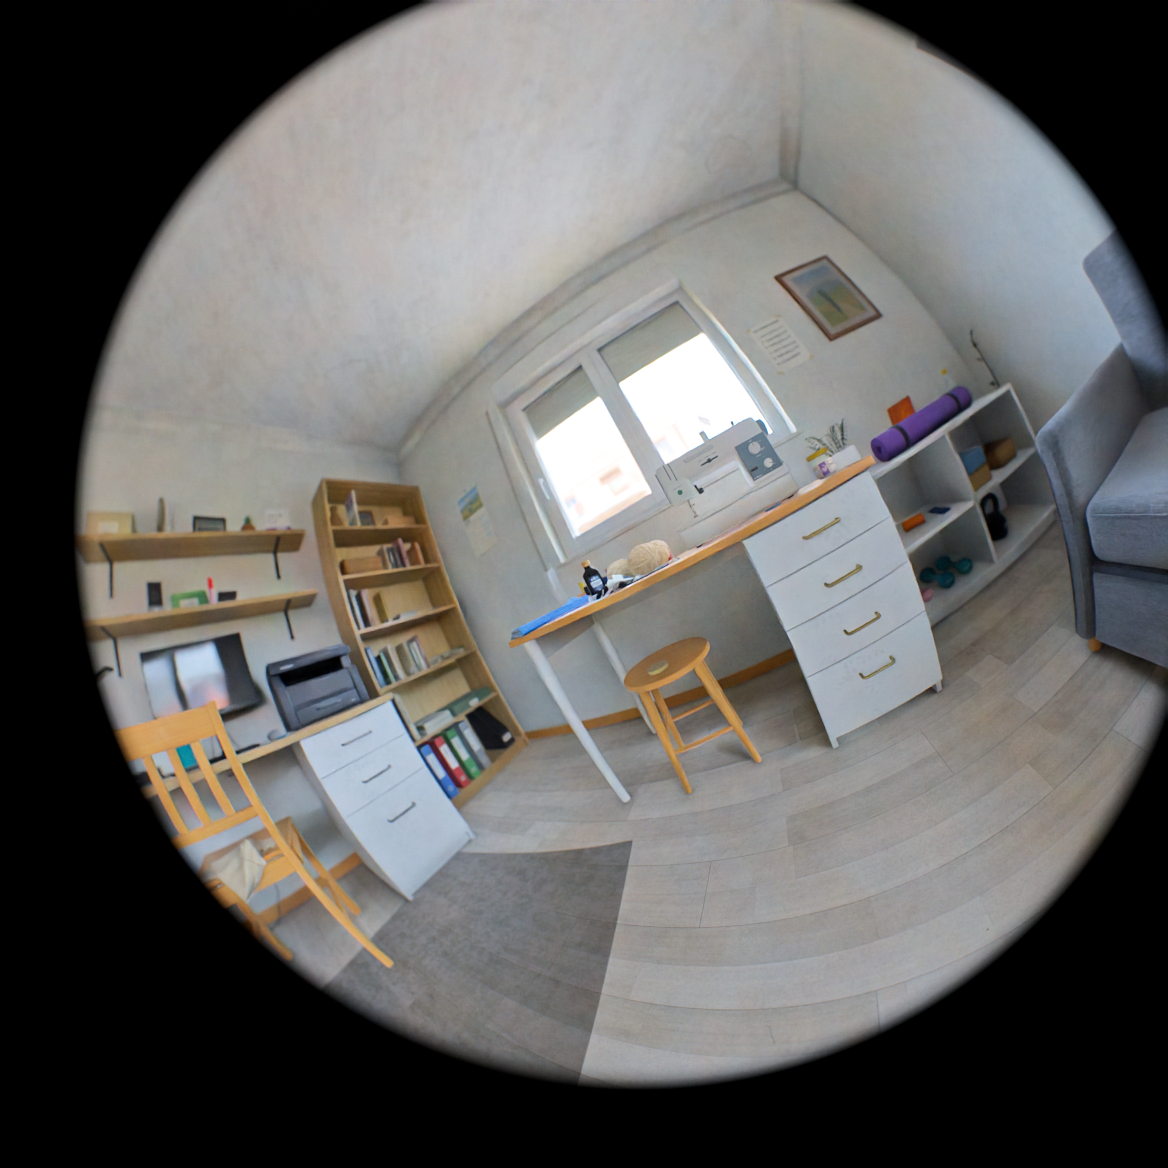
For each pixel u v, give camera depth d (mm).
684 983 164
